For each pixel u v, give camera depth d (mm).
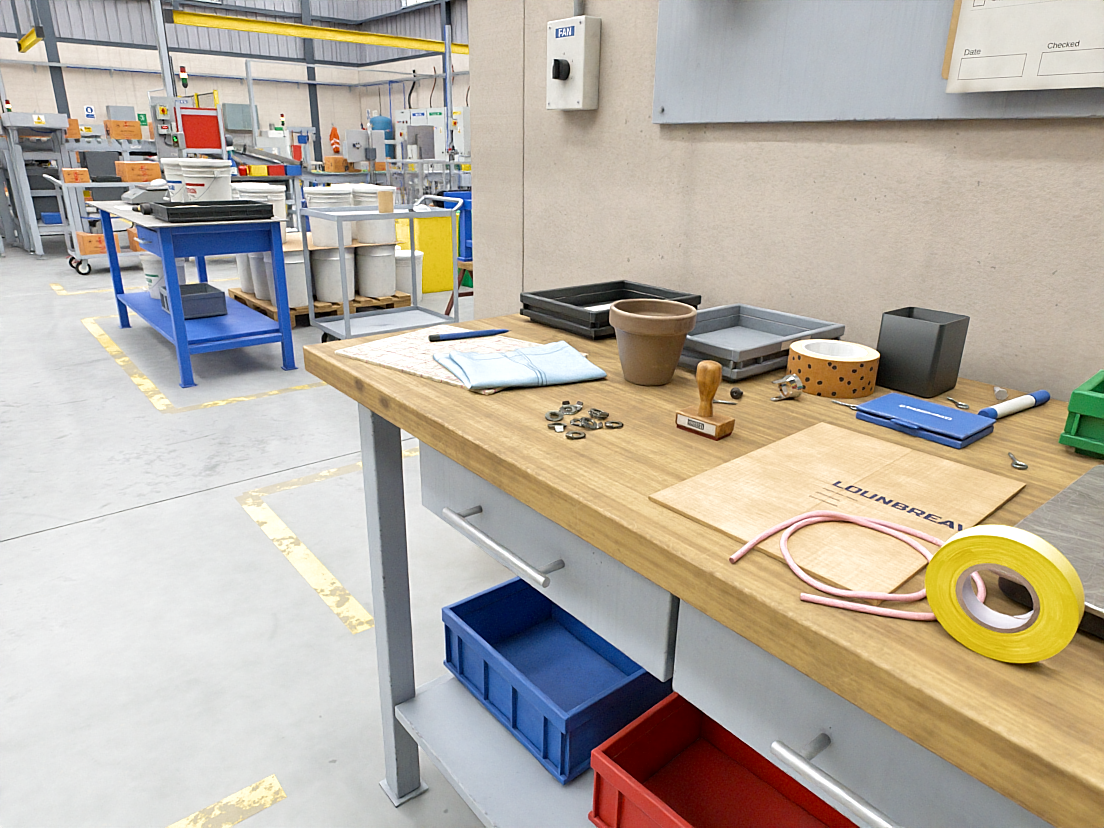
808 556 559
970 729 412
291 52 19830
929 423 806
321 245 4904
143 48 17556
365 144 9722
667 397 924
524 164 1739
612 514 627
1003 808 469
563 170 1637
